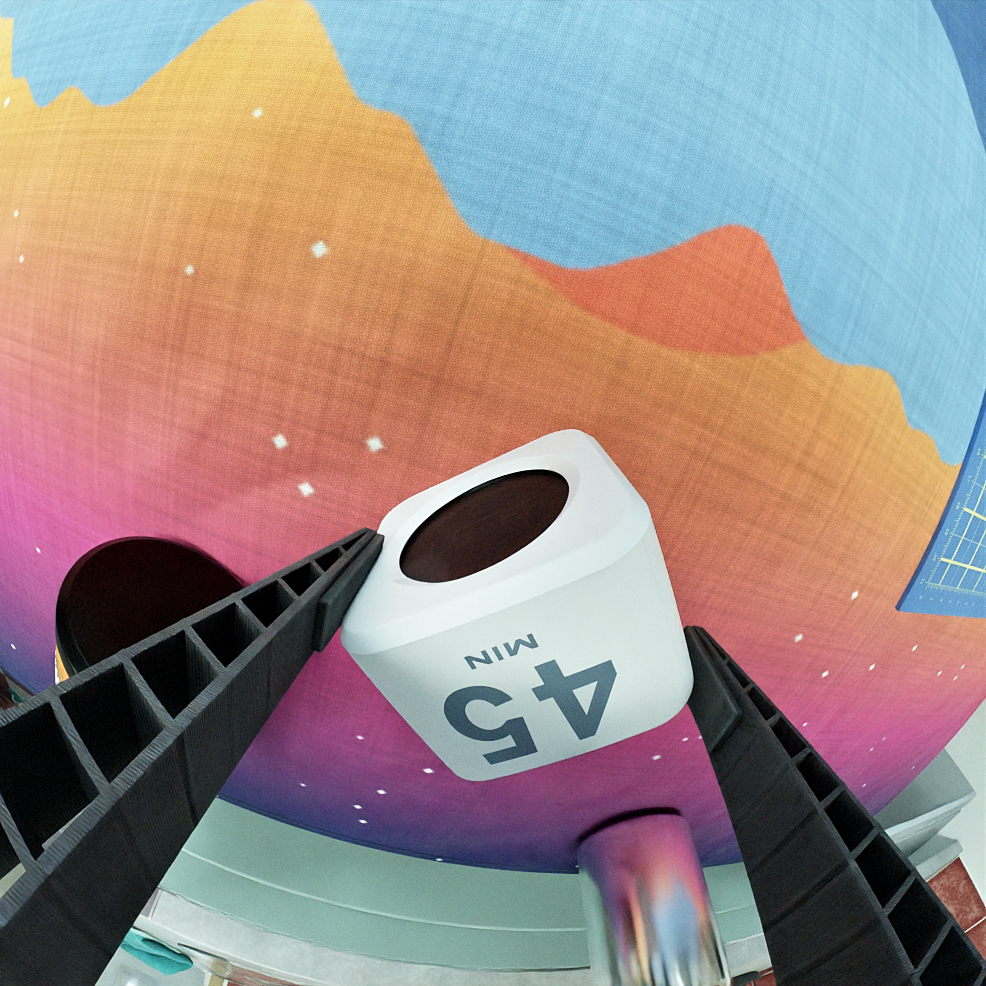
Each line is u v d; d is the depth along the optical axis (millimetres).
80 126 81
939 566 129
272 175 93
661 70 79
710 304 103
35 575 146
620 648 68
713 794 187
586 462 89
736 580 133
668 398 113
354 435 119
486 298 105
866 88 69
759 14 66
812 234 92
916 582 132
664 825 173
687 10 70
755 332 104
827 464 117
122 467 124
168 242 99
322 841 270
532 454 107
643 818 179
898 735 184
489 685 71
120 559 105
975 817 295
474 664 70
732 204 92
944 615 140
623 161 90
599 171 92
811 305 100
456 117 88
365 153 92
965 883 226
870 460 116
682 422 115
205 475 124
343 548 86
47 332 106
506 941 238
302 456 121
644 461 119
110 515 131
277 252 101
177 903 185
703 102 82
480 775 82
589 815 190
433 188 95
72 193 90
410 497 121
